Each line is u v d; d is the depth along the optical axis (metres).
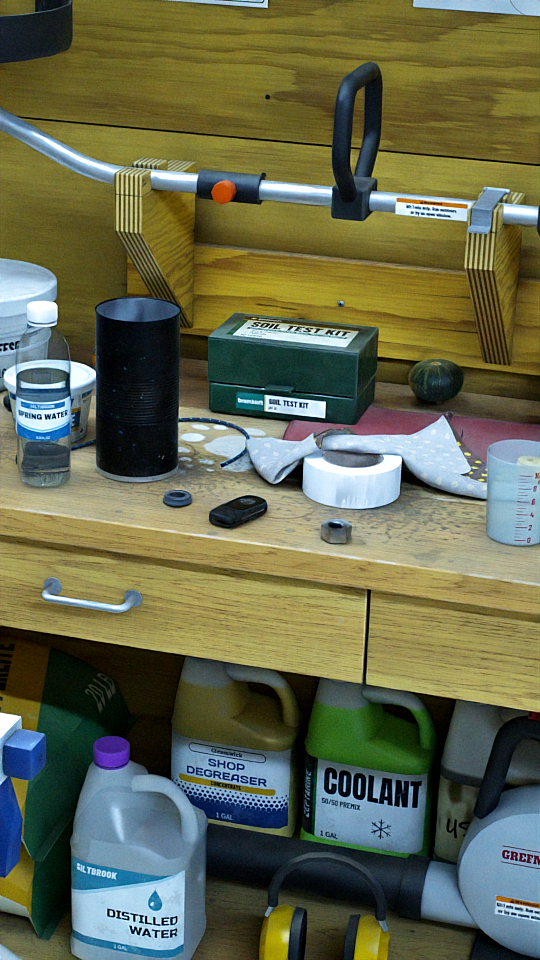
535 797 2.485
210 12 2.499
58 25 2.349
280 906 2.482
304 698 2.833
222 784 2.766
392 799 2.697
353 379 2.402
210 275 2.609
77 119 2.604
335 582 2.081
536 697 2.097
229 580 2.150
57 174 2.641
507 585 2.026
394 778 2.684
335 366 2.403
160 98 2.560
